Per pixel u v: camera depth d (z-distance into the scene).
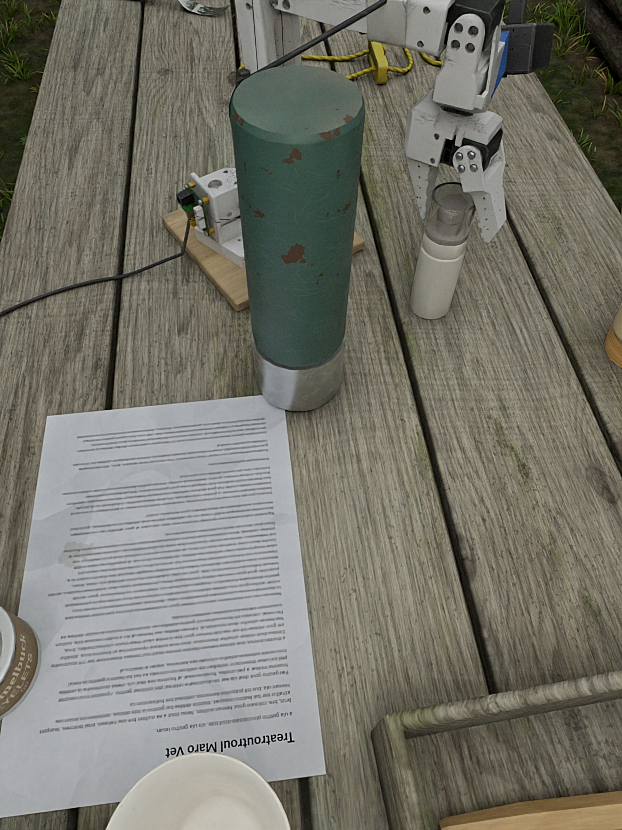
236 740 0.389
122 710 0.399
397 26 0.392
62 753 0.386
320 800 0.371
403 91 0.813
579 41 2.289
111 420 0.525
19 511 0.479
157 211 0.680
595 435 0.514
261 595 0.440
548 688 0.324
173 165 0.727
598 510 0.476
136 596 0.441
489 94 0.416
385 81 0.817
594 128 2.031
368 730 0.392
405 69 0.831
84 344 0.573
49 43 2.374
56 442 0.513
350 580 0.447
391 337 0.576
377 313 0.593
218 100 0.805
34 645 0.411
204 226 0.577
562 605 0.436
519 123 0.770
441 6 0.374
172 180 0.711
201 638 0.424
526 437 0.513
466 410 0.529
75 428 0.521
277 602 0.438
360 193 0.695
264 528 0.469
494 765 0.373
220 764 0.294
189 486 0.489
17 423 0.525
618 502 0.480
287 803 0.370
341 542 0.463
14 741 0.390
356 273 0.623
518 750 0.378
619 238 0.650
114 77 0.838
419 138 0.460
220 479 0.493
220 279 0.602
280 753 0.385
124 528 0.470
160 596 0.441
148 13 0.943
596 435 0.514
